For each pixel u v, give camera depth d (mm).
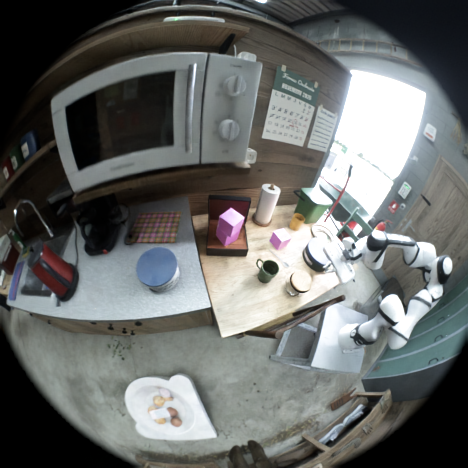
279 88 436
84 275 355
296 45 224
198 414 341
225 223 596
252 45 238
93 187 233
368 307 1106
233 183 812
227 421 465
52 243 395
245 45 237
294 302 583
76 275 325
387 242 353
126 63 69
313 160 844
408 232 1002
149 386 409
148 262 393
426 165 516
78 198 212
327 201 858
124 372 586
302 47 230
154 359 772
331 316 617
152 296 388
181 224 614
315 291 626
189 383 486
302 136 679
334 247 574
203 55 115
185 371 765
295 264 727
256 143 661
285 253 770
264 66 337
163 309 369
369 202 3714
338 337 525
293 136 669
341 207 1556
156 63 99
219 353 925
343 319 599
